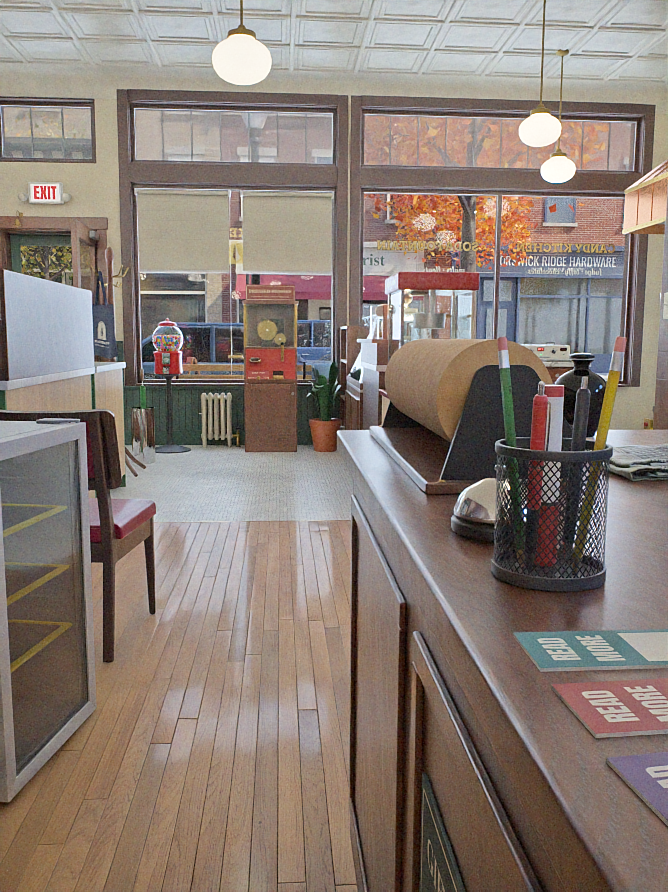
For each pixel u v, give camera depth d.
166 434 7.957
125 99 7.489
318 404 8.034
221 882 1.583
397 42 6.682
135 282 7.827
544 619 0.488
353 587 1.422
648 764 0.318
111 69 7.324
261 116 9.881
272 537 4.327
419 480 0.910
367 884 1.250
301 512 4.947
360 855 1.317
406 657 0.852
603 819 0.284
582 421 0.575
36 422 2.133
